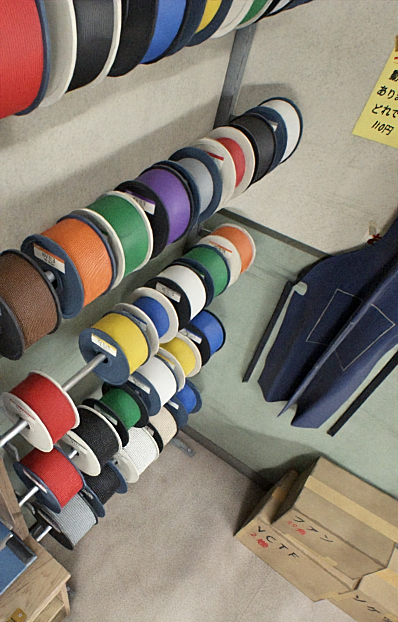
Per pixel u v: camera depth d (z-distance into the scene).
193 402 1.508
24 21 0.282
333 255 0.992
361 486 1.329
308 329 1.107
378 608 1.352
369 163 0.834
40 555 0.845
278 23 0.794
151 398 1.108
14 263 0.479
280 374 1.258
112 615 1.501
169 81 0.717
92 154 0.678
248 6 0.454
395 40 0.699
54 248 0.503
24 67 0.300
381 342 0.968
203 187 0.647
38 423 0.690
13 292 0.463
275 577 1.583
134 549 1.640
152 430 1.394
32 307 0.478
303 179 0.934
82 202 0.730
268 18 0.799
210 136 0.719
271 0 0.478
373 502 1.298
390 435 1.195
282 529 1.404
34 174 0.611
